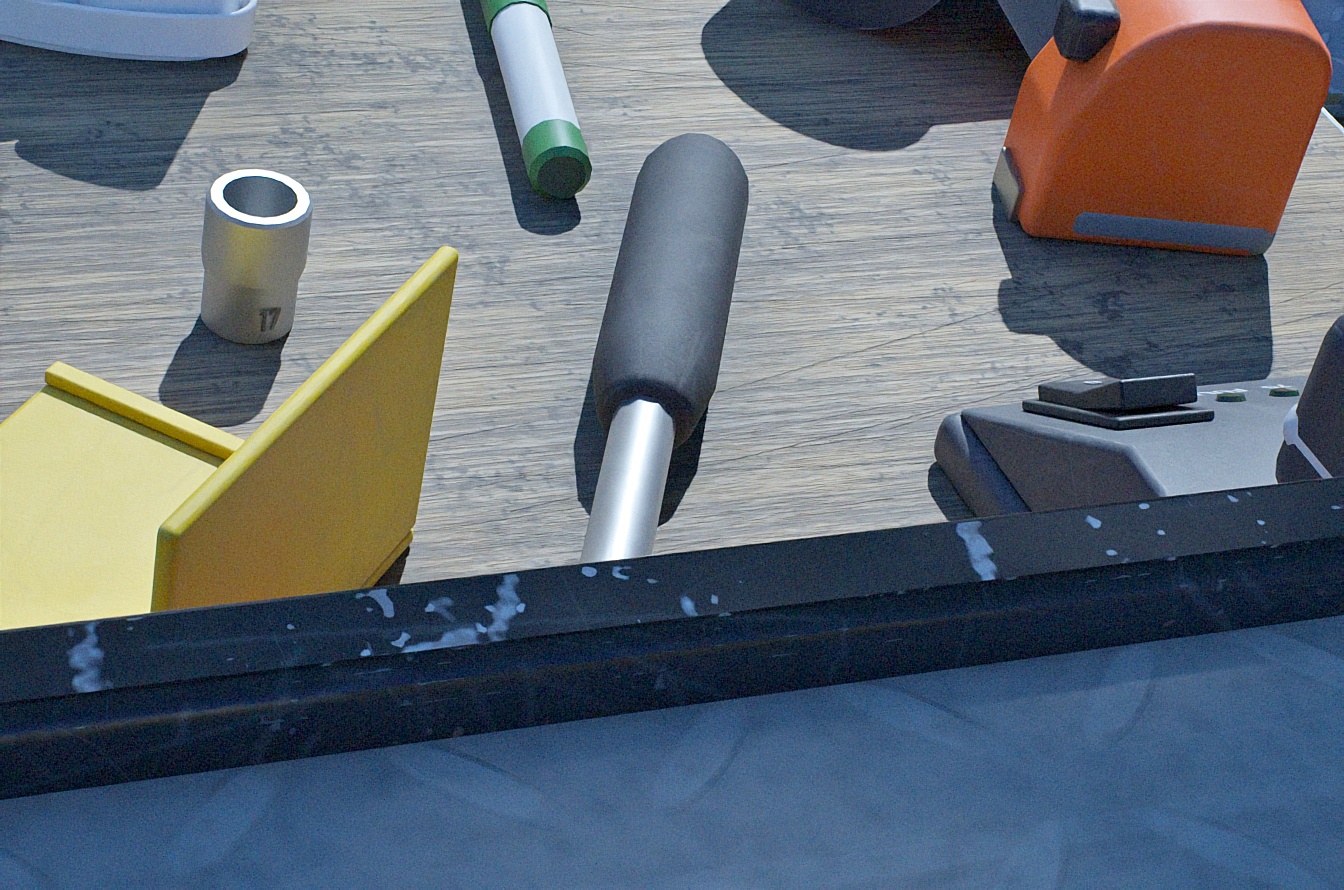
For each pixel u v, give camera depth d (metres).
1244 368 0.797
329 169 0.792
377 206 0.782
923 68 0.901
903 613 0.381
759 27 0.903
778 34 0.901
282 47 0.840
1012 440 0.701
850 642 0.379
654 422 0.687
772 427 0.734
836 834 0.361
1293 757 0.389
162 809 0.343
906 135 0.865
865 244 0.812
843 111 0.870
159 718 0.342
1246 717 0.394
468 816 0.351
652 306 0.712
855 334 0.775
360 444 0.606
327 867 0.340
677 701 0.373
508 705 0.362
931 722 0.381
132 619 0.350
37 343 0.706
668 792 0.361
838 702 0.381
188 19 0.811
